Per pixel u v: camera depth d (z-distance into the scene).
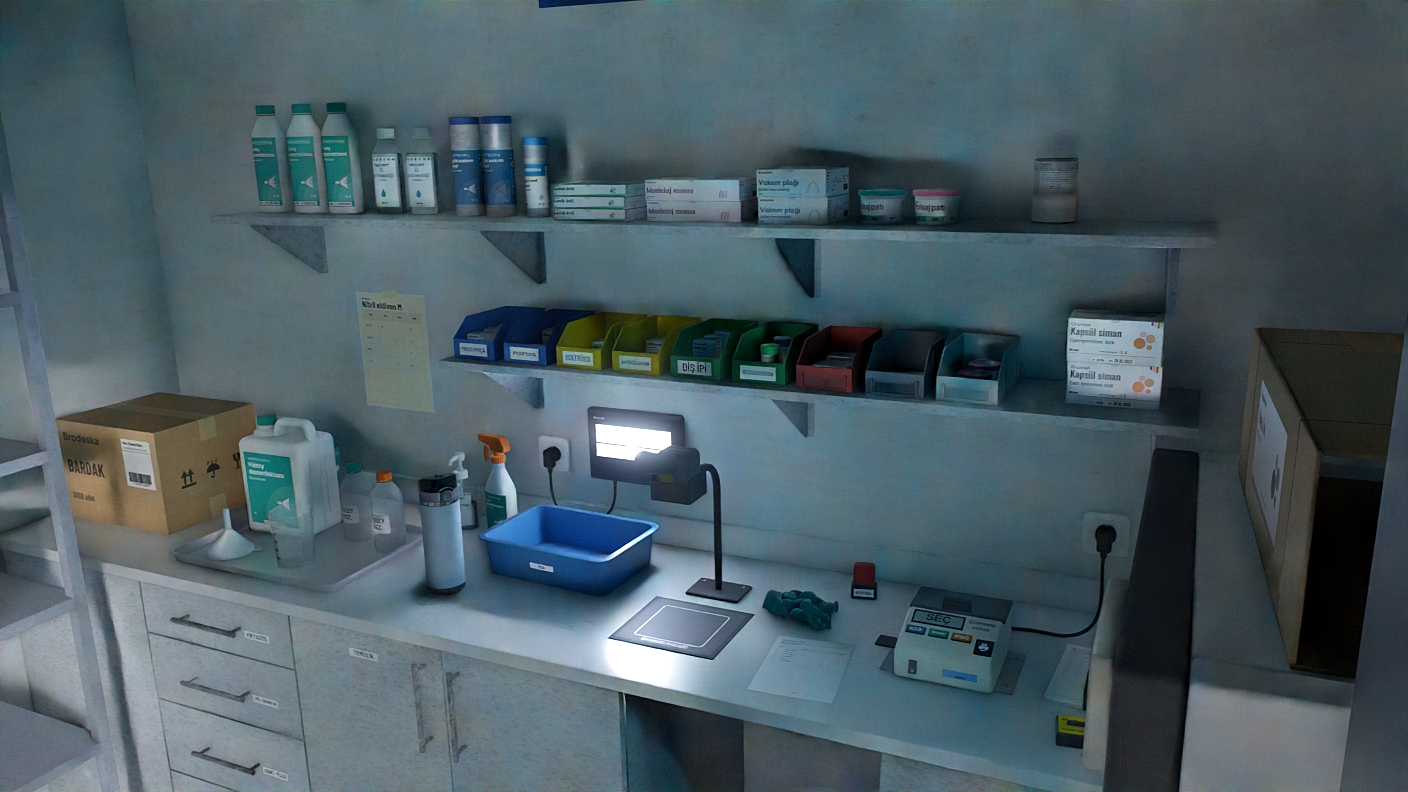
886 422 2.173
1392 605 0.560
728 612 2.097
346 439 2.833
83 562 2.458
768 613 2.095
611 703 1.908
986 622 1.840
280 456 2.473
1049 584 2.086
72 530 2.314
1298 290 1.803
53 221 2.690
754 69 2.120
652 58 2.207
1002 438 2.078
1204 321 1.876
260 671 2.307
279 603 2.199
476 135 2.276
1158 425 1.693
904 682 1.825
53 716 2.699
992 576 2.133
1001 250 1.997
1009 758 1.600
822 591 2.188
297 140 2.448
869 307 2.132
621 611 2.117
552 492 2.517
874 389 1.913
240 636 2.309
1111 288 1.929
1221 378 1.886
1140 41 1.818
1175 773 0.746
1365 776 0.589
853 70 2.037
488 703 2.038
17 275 2.160
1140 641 0.784
